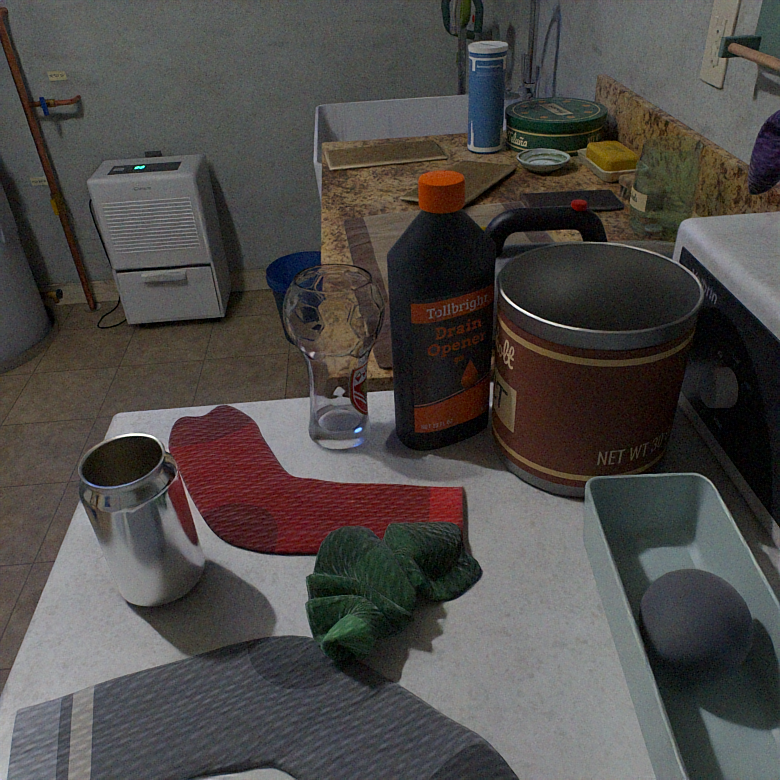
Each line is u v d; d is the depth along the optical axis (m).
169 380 2.443
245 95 2.543
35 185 2.662
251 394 2.352
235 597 0.530
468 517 0.586
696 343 0.634
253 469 0.639
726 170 0.991
